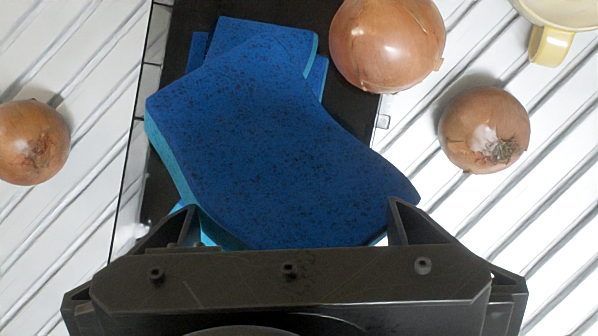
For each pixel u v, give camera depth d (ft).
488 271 0.688
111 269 0.707
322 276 0.690
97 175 2.261
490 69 2.172
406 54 1.493
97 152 2.249
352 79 1.566
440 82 2.221
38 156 2.030
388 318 0.731
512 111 1.977
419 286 0.678
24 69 2.235
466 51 2.171
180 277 0.696
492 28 2.163
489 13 2.157
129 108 2.232
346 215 0.941
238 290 0.682
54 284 2.295
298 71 1.029
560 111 2.175
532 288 2.229
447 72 2.179
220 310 0.670
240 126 0.969
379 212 0.953
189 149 0.940
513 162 2.038
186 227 0.871
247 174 0.939
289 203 0.933
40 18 2.218
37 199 2.272
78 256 2.283
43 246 2.285
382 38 1.482
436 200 2.256
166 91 0.972
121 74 2.223
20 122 2.023
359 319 0.732
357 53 1.510
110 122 2.239
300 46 1.589
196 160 0.934
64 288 2.295
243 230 0.905
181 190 0.979
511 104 1.987
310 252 0.712
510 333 0.846
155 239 0.890
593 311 2.266
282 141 0.972
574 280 2.260
